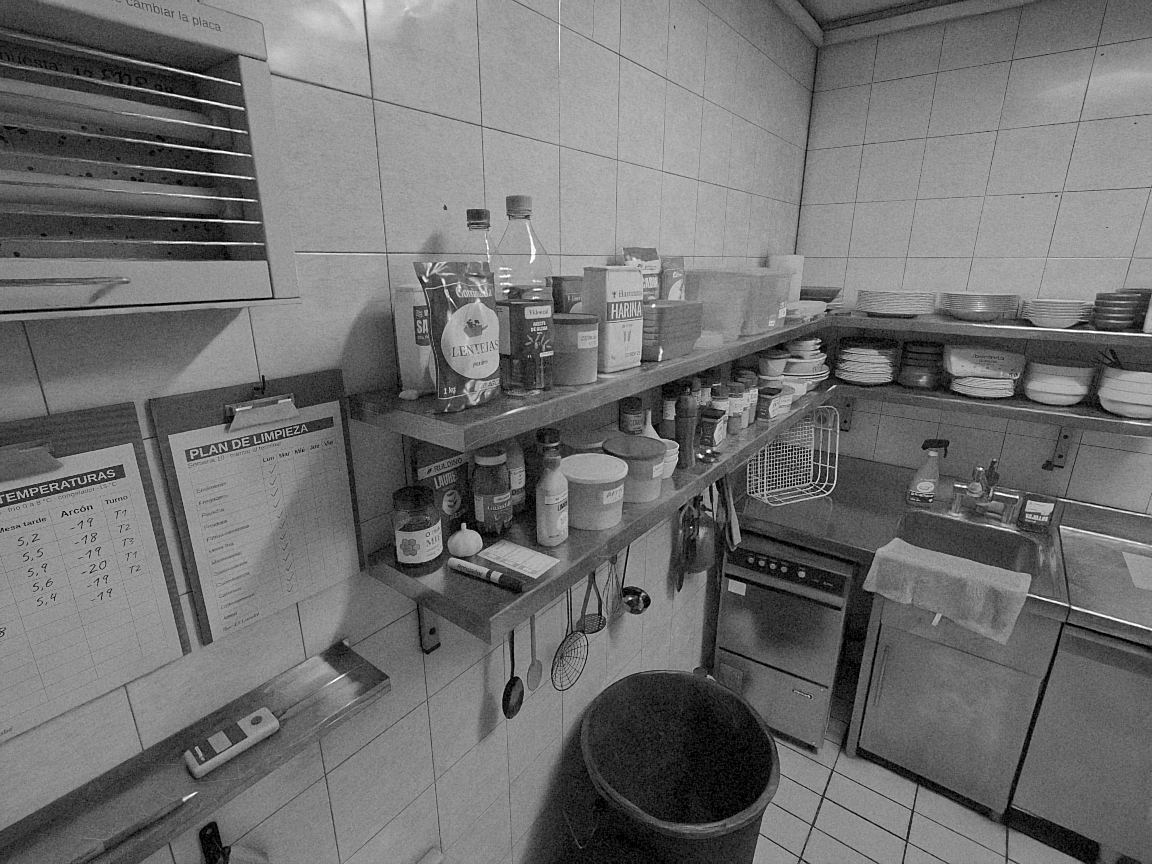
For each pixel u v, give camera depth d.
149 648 0.661
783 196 2.095
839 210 2.180
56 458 0.564
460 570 0.836
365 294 0.809
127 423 0.605
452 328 0.691
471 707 1.166
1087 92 1.703
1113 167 1.706
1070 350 1.862
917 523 2.142
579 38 1.069
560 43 1.031
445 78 0.851
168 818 0.619
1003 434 2.025
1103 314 1.579
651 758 1.677
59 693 0.600
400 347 0.810
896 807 1.864
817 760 2.038
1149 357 1.752
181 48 0.517
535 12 0.971
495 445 1.012
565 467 0.987
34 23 0.462
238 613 0.738
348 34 0.725
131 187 0.518
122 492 0.612
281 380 0.728
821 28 2.080
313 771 0.883
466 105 0.890
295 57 0.679
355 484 0.851
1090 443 1.885
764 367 1.717
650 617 1.809
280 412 0.726
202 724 0.729
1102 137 1.705
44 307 0.453
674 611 1.963
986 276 1.952
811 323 1.797
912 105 1.968
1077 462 1.917
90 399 0.582
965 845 1.743
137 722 0.671
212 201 0.570
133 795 0.646
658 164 1.369
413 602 0.987
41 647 0.581
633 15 1.188
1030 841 1.756
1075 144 1.744
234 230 0.615
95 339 0.577
